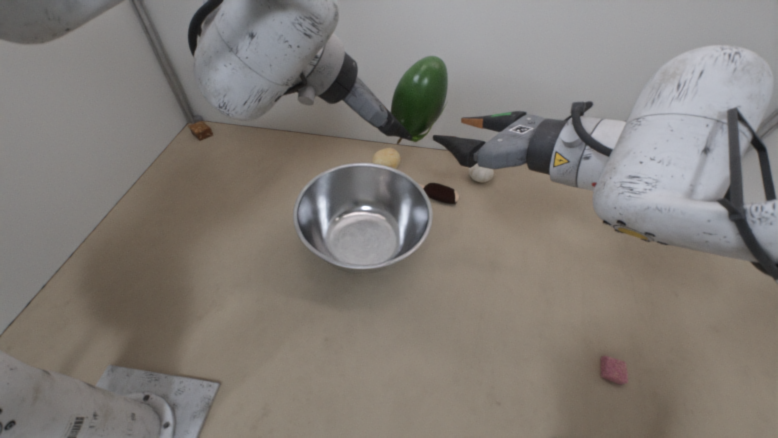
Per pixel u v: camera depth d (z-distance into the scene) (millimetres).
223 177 799
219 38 251
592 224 754
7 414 248
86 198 660
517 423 495
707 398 529
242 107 283
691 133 219
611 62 676
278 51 252
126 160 743
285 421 484
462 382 528
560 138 341
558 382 534
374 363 541
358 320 586
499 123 449
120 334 553
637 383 539
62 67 583
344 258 666
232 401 497
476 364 547
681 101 226
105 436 355
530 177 848
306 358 541
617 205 239
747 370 560
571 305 623
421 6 645
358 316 591
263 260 656
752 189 746
